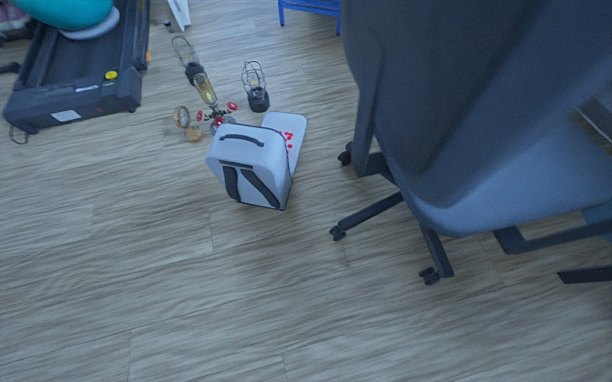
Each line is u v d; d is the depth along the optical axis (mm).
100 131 1209
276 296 828
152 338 791
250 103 1161
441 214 456
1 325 832
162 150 1136
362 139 468
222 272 873
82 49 1395
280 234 926
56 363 774
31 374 764
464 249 865
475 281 817
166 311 825
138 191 1043
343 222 812
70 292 870
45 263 922
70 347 792
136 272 889
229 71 1362
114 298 853
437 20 188
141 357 769
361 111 430
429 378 708
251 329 788
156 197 1025
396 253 871
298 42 1446
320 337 768
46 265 919
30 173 1116
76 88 1176
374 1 282
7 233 986
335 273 852
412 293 811
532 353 722
